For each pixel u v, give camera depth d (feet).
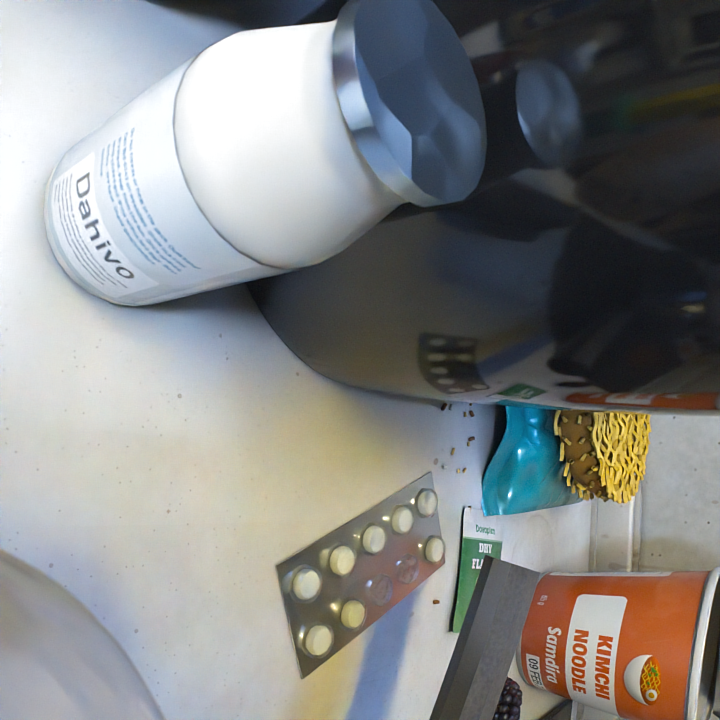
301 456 0.672
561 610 1.028
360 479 0.748
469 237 0.412
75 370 0.477
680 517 1.294
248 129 0.297
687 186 0.309
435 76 0.303
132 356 0.519
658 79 0.296
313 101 0.281
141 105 0.350
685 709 0.825
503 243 0.398
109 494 0.494
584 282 0.381
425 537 0.846
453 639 0.899
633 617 0.933
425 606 0.844
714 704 0.969
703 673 1.033
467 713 0.507
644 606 0.936
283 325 0.621
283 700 0.628
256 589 0.611
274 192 0.311
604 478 0.968
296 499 0.663
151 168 0.334
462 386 0.557
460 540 0.924
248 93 0.295
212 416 0.582
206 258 0.366
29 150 0.449
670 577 0.975
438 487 0.883
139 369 0.524
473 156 0.330
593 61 0.316
